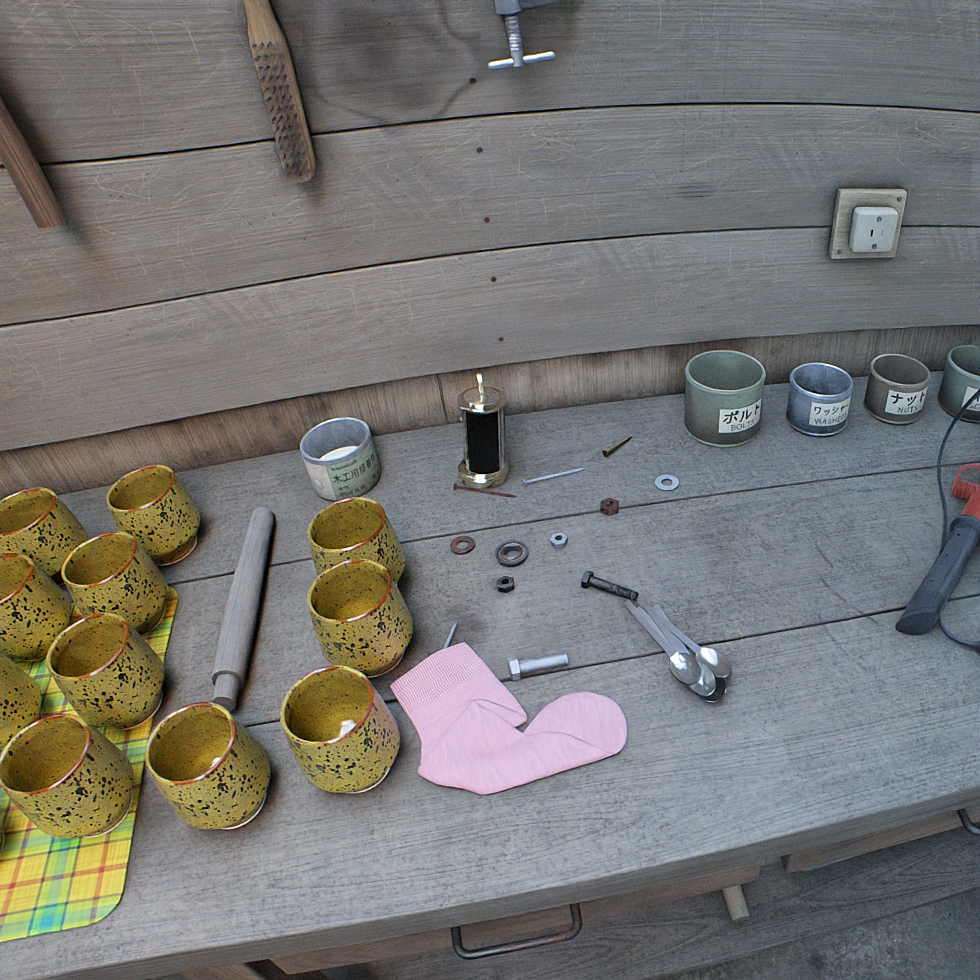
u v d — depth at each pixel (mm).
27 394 741
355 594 721
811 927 1249
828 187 862
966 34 759
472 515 862
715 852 632
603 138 755
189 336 762
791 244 905
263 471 894
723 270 908
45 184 585
